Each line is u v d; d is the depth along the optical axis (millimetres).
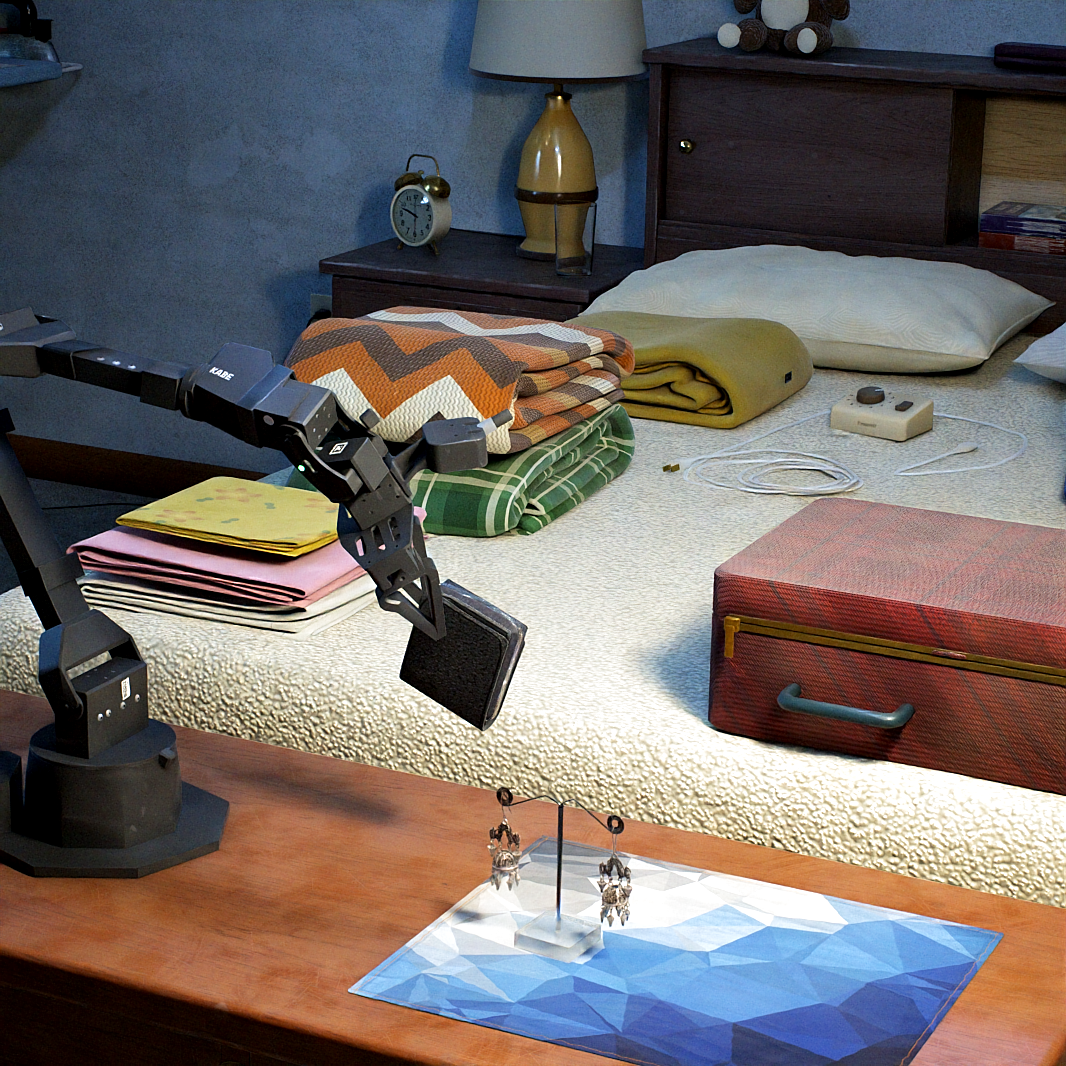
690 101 4226
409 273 4310
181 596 2599
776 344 3551
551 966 1956
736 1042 1844
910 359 3652
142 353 5118
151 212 5024
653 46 4470
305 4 4756
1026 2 4163
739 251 3998
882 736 2257
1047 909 2074
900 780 2230
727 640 2285
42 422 5273
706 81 4205
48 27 4922
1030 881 2172
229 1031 1893
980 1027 1875
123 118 4998
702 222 4271
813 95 4130
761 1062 1816
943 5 4225
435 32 4651
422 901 2066
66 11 4995
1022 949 2002
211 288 5006
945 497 3089
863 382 3708
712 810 2292
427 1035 1847
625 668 2485
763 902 2075
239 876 2106
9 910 2035
